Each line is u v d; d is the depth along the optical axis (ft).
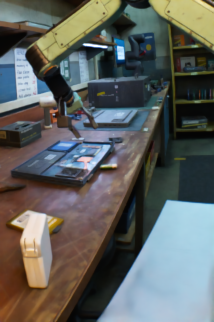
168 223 1.554
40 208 1.733
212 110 10.675
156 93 7.461
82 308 2.695
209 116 10.734
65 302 0.846
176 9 1.132
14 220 1.531
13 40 3.657
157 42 11.685
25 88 4.744
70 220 1.551
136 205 3.442
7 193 1.990
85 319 2.481
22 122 3.808
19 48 4.656
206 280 0.944
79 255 1.181
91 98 5.972
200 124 9.881
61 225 1.496
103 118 4.367
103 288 3.075
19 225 1.470
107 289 3.043
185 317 0.747
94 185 2.063
